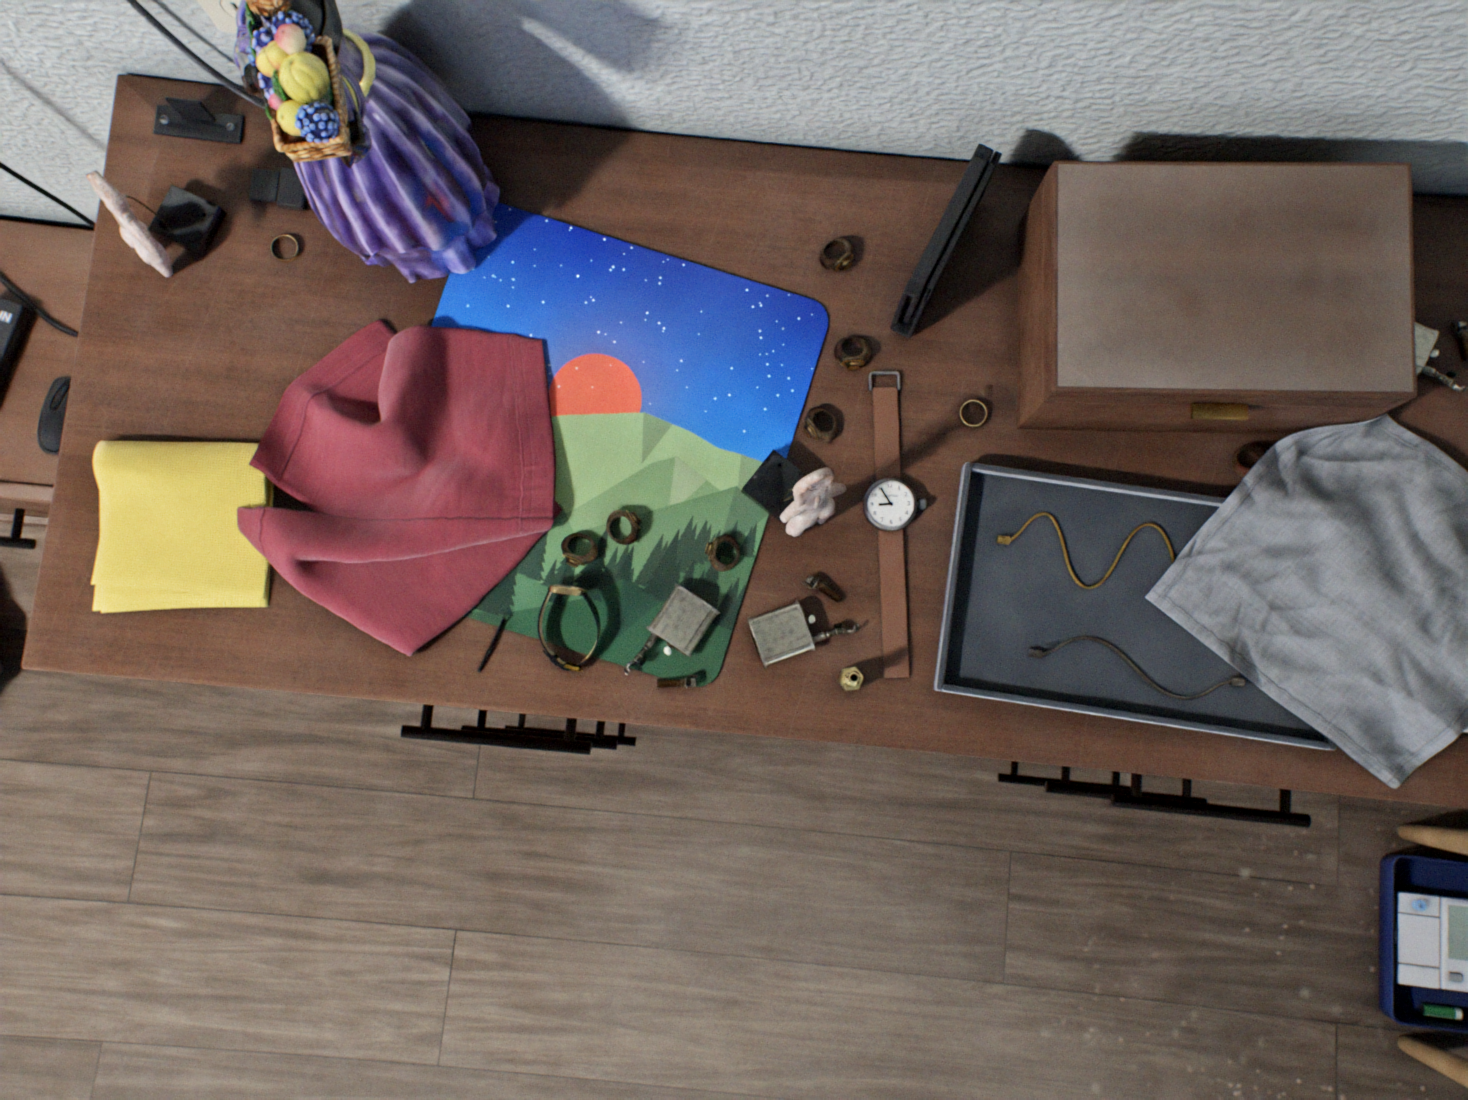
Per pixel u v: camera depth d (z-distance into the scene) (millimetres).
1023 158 1046
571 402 1020
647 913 1806
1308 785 985
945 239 949
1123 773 1835
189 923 1802
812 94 975
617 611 998
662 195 1046
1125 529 1005
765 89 974
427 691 991
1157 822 1826
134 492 993
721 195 1046
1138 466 1017
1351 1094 1780
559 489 1011
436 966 1795
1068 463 1017
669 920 1805
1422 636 974
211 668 993
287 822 1821
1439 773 986
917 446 1019
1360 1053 1787
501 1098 1773
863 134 1030
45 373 1393
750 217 1043
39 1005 1788
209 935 1800
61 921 1803
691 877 1813
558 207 1044
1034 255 978
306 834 1819
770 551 1007
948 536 1009
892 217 1044
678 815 1824
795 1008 1790
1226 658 991
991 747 987
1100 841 1822
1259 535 996
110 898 1807
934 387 1025
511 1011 1788
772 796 1828
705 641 995
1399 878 1815
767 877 1813
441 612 989
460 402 1014
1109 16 843
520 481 999
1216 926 1807
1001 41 881
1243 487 996
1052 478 998
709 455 1015
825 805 1827
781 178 1048
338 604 982
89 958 1796
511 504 993
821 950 1800
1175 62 890
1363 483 1007
